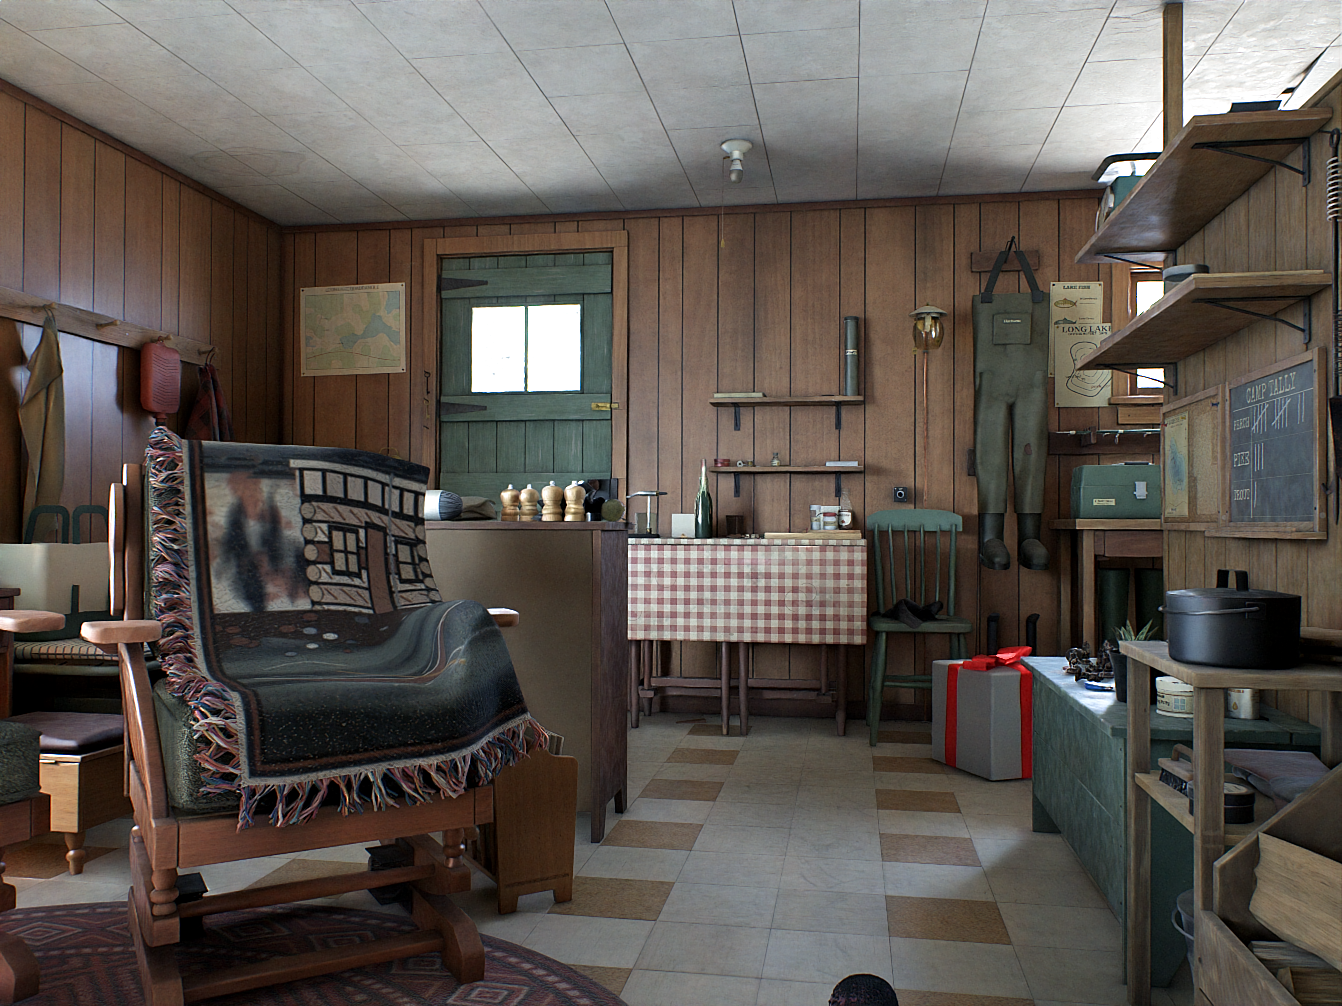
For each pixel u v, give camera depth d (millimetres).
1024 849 2552
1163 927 1789
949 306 4233
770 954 1921
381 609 2222
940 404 4234
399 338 4619
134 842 1988
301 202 4360
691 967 1863
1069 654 2439
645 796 3034
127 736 1985
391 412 4622
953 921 2085
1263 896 1275
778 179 4046
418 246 4612
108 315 3623
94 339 3542
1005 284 4198
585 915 2108
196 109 3386
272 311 4650
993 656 3456
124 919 2066
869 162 3852
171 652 1897
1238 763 1627
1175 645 1480
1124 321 4108
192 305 4085
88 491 3530
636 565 3959
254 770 1580
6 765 1628
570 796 2190
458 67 3065
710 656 4374
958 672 3387
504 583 2635
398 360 4619
